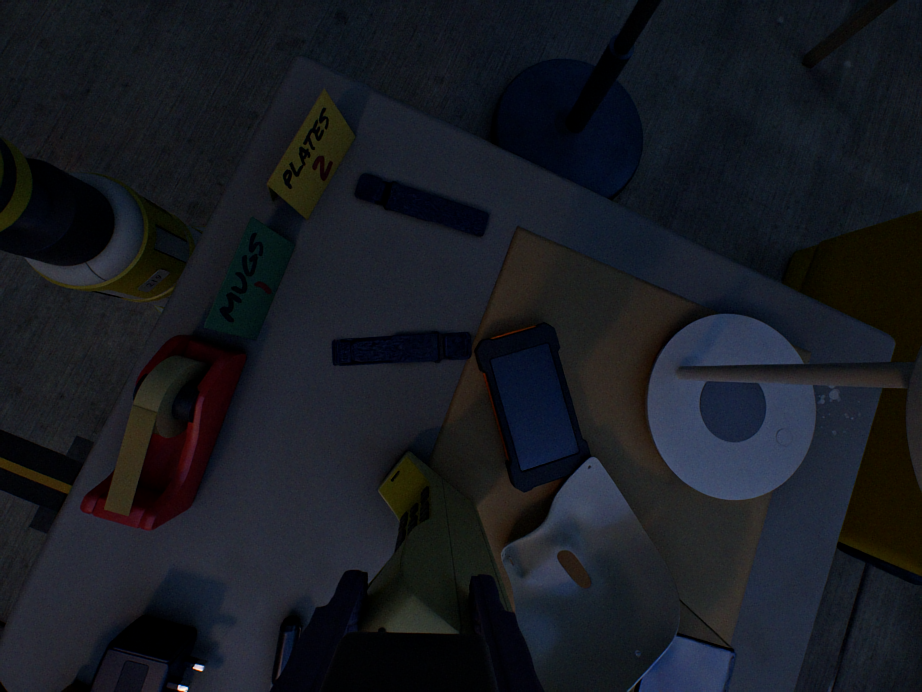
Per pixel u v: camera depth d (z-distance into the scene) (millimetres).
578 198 417
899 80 1359
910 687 1197
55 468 1001
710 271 426
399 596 156
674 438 390
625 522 368
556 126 1135
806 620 407
